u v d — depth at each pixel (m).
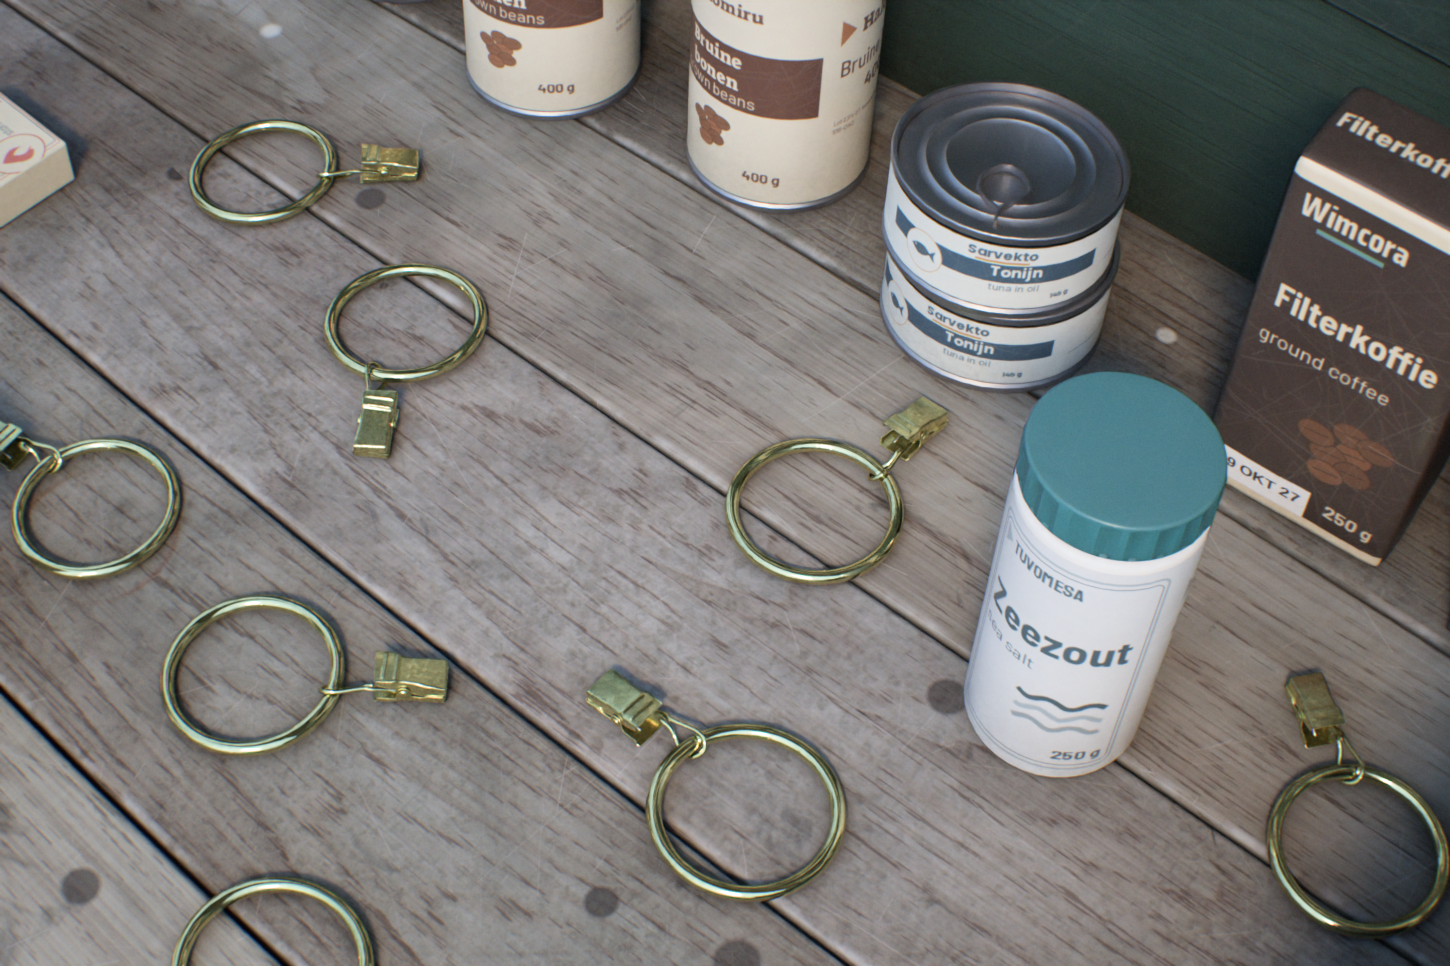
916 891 0.567
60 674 0.602
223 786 0.579
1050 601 0.530
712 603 0.631
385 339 0.701
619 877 0.566
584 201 0.751
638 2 0.772
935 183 0.656
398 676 0.596
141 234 0.733
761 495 0.661
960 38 0.768
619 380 0.692
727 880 0.568
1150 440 0.517
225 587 0.627
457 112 0.784
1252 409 0.637
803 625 0.627
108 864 0.560
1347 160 0.559
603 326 0.709
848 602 0.634
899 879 0.569
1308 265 0.583
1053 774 0.589
